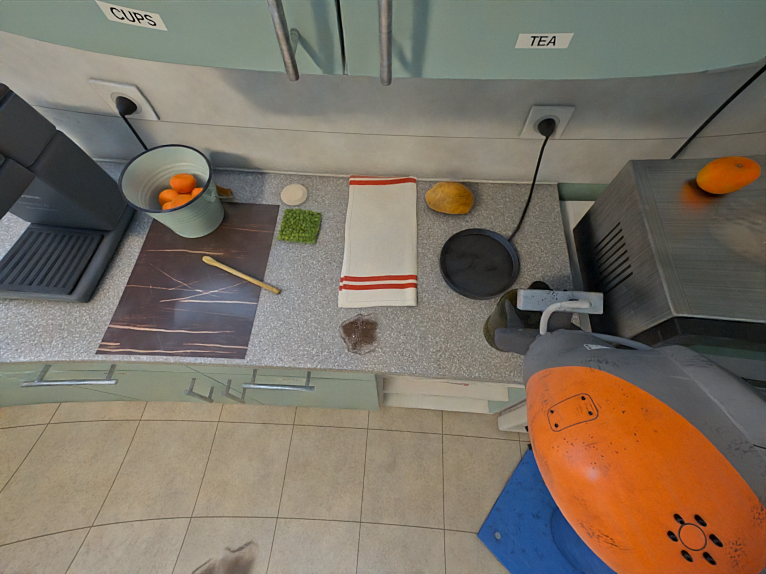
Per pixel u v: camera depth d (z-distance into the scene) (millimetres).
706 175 743
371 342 852
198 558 1445
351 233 976
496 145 937
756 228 727
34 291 869
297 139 959
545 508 1480
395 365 829
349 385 1087
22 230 986
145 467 1567
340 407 1510
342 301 893
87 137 1018
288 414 1637
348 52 426
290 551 1441
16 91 928
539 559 1421
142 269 937
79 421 1648
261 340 857
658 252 709
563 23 391
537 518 1467
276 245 966
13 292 879
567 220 1062
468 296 888
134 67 828
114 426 1634
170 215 854
